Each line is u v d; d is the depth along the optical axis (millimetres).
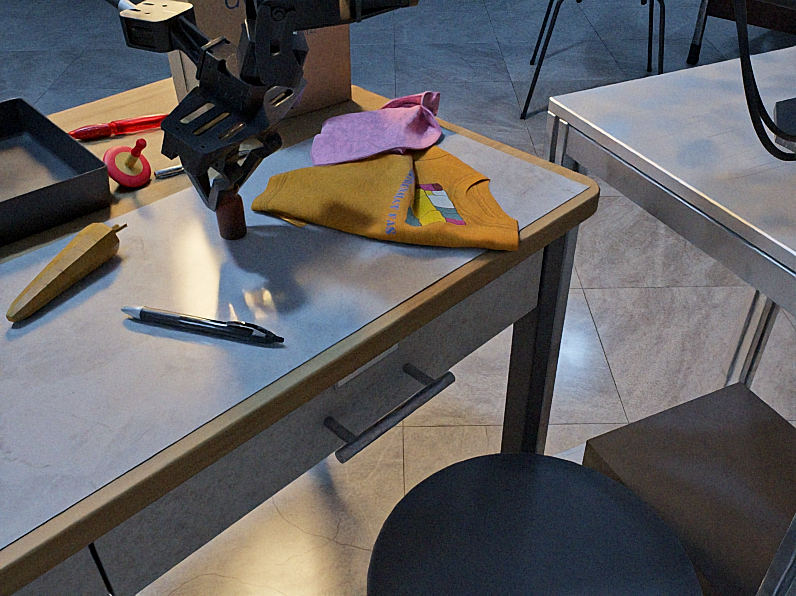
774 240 626
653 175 740
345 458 617
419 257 680
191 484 564
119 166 781
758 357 1316
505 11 3688
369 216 726
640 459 1133
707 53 3187
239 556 1299
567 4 3762
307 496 1398
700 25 2997
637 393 1596
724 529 1033
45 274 628
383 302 628
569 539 766
